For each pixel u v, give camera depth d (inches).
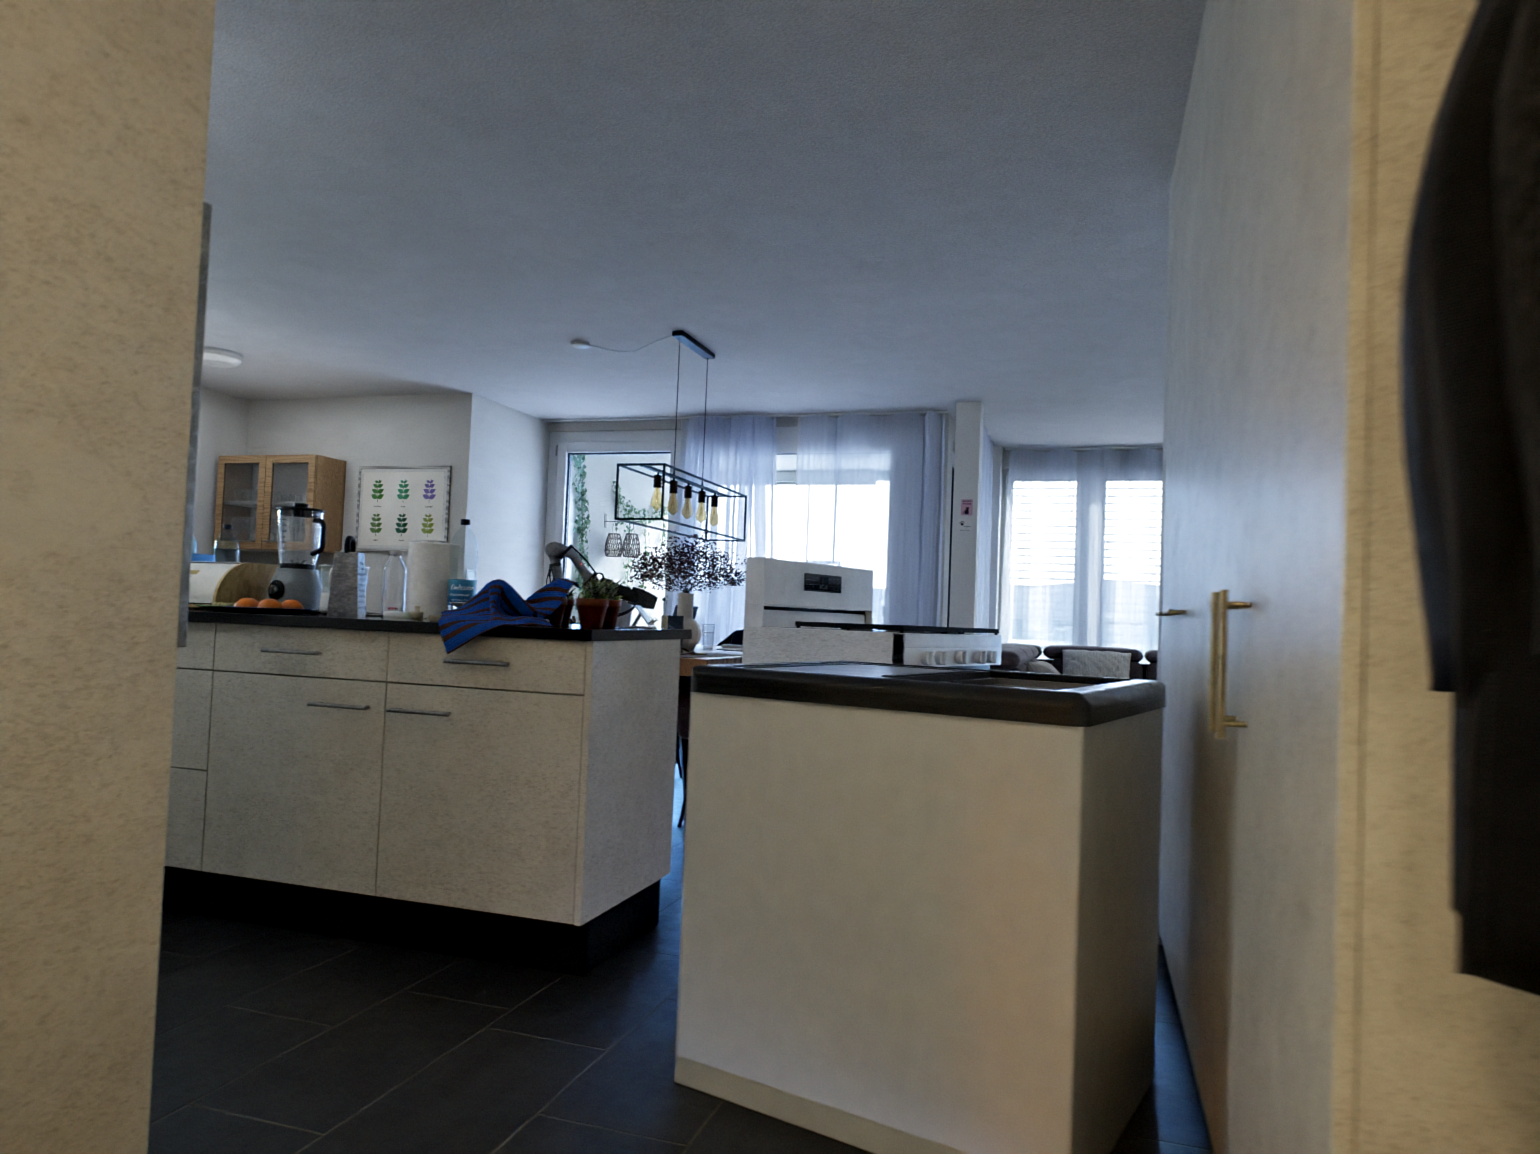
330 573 127.96
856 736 72.86
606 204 141.34
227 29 101.41
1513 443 26.81
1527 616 26.56
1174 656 103.07
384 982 98.68
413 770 106.38
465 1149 68.98
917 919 69.63
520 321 200.85
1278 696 47.71
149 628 52.92
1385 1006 35.32
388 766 107.33
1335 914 36.05
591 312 192.89
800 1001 74.26
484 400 275.66
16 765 46.50
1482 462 27.22
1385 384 36.17
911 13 94.25
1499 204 24.76
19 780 46.66
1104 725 68.76
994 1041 66.29
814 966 73.77
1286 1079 43.46
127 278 51.16
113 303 50.47
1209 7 87.48
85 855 49.86
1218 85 79.13
